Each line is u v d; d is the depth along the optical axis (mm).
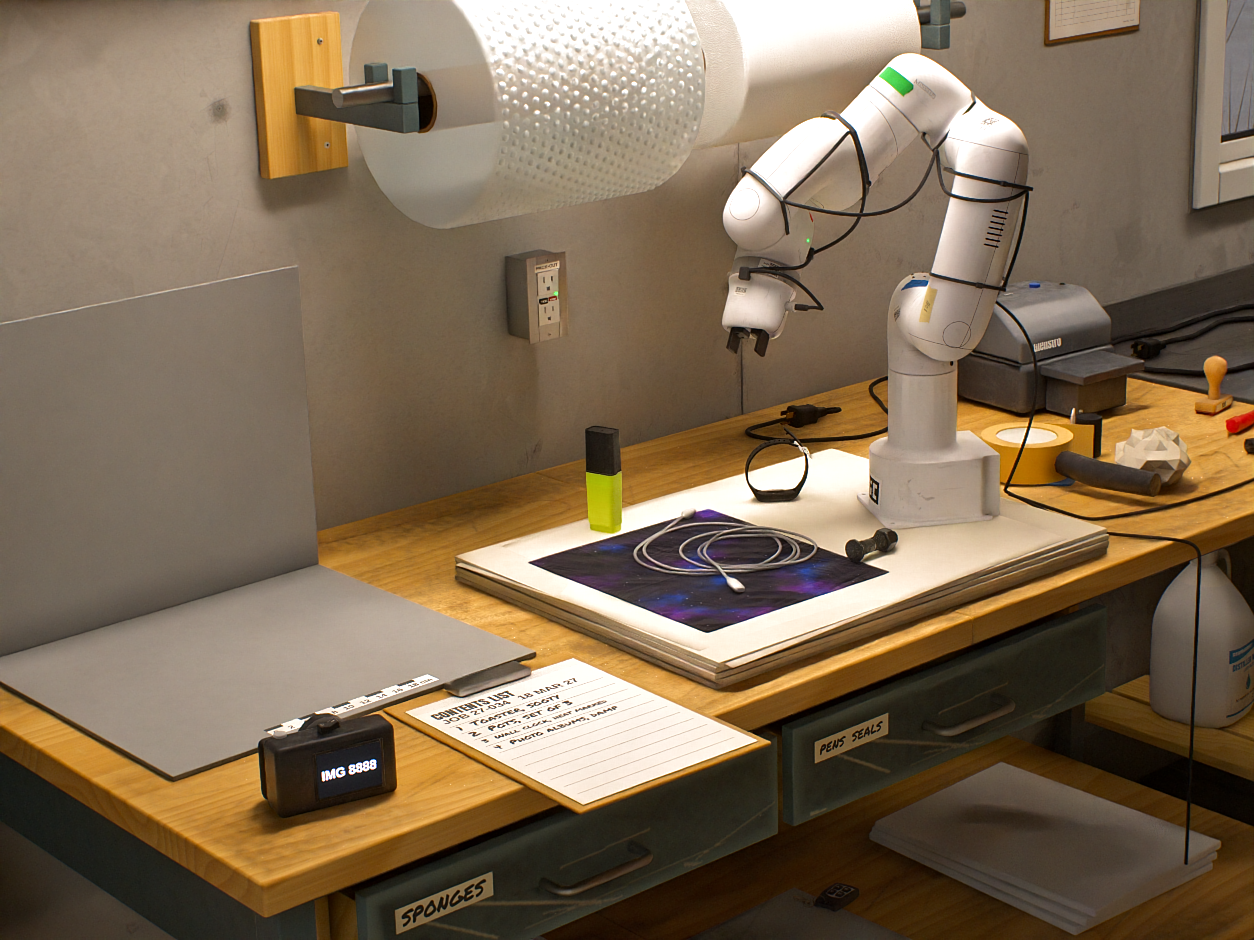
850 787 2532
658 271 3218
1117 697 4031
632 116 2686
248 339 2667
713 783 2391
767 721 2407
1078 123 3732
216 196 2746
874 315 3516
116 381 2565
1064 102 3700
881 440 2862
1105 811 3418
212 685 2447
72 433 2542
